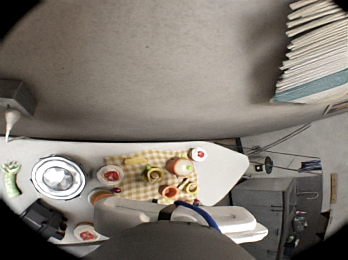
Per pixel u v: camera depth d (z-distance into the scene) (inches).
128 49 5.38
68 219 6.30
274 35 4.74
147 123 20.86
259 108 18.64
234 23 4.21
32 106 7.19
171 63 7.07
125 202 5.29
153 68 7.34
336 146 41.37
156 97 11.60
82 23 3.08
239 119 25.30
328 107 23.09
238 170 24.92
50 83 6.32
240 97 13.52
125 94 10.20
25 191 5.17
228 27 4.48
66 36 3.42
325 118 48.20
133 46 5.24
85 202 8.51
